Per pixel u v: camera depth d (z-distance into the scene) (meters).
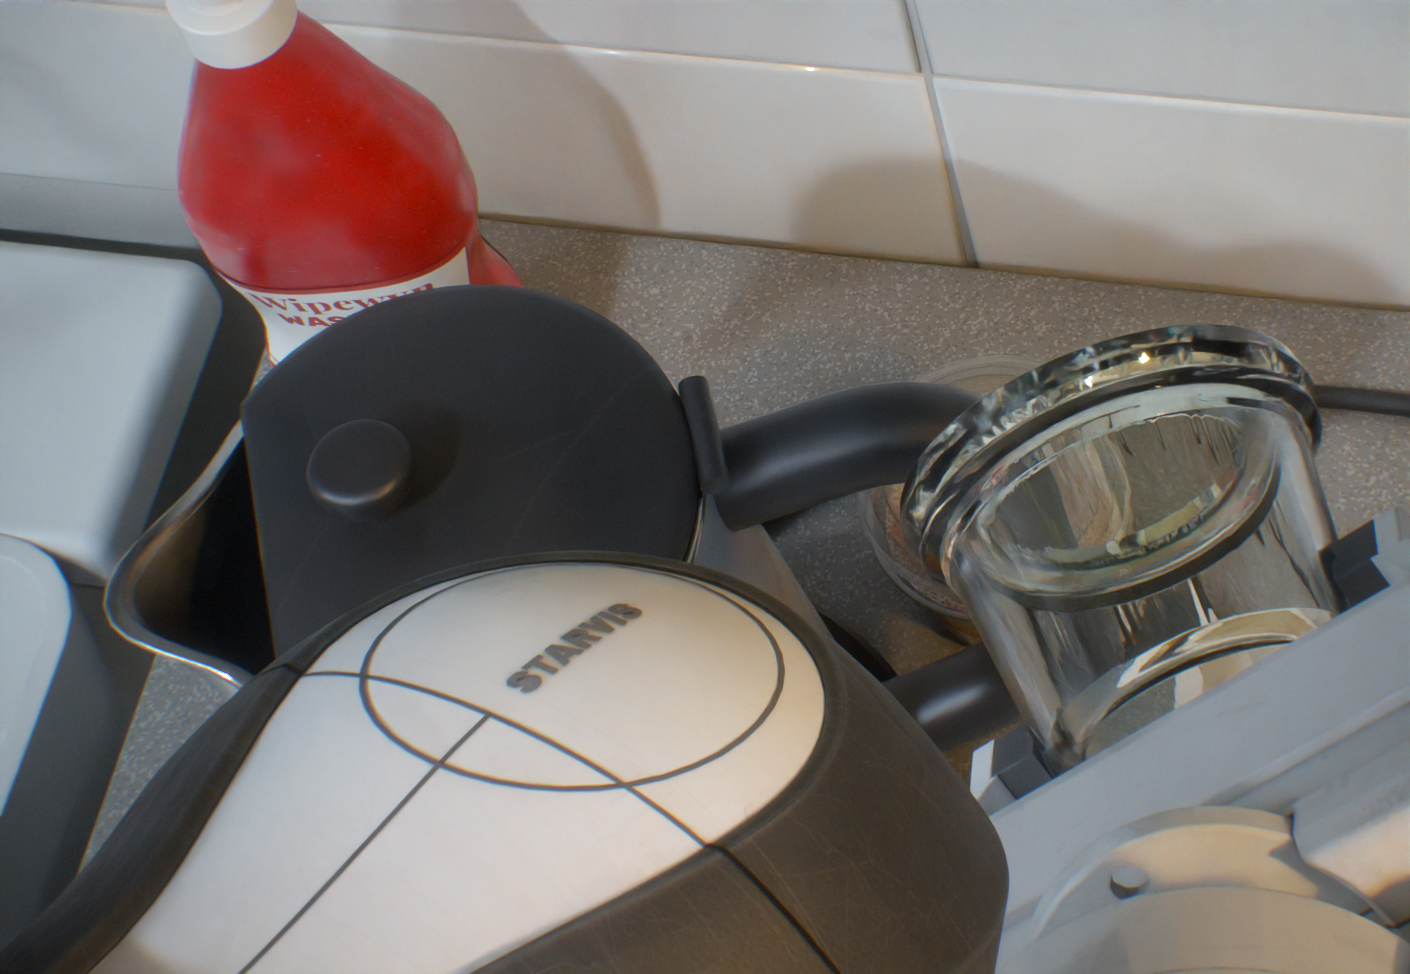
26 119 1.161
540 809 0.392
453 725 0.402
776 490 0.828
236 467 0.848
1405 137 1.003
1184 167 1.039
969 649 0.946
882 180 1.081
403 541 0.808
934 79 1.032
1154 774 0.618
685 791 0.396
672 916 0.385
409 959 0.378
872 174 1.079
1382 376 1.051
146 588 0.834
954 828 0.418
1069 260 1.096
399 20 1.064
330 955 0.378
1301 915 0.527
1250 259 1.073
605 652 0.412
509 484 0.812
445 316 0.843
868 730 0.414
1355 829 0.563
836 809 0.401
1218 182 1.042
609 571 0.433
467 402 0.826
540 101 1.085
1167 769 0.616
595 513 0.806
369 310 0.851
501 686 0.406
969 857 0.417
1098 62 1.004
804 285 1.100
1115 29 0.989
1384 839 0.560
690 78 1.057
